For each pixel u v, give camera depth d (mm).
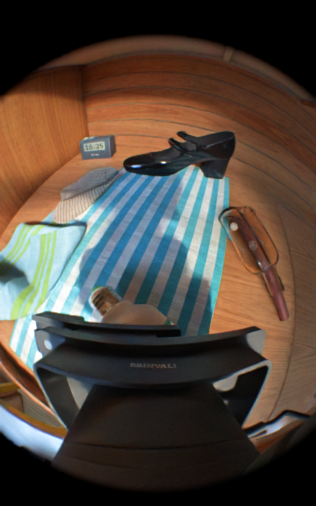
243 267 189
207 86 131
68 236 158
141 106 227
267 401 97
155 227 201
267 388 109
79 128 265
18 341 113
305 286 205
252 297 170
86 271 167
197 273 175
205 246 193
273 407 98
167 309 155
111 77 123
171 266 177
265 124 163
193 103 193
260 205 264
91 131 312
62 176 270
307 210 300
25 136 125
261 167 285
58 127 196
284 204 330
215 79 101
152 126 286
